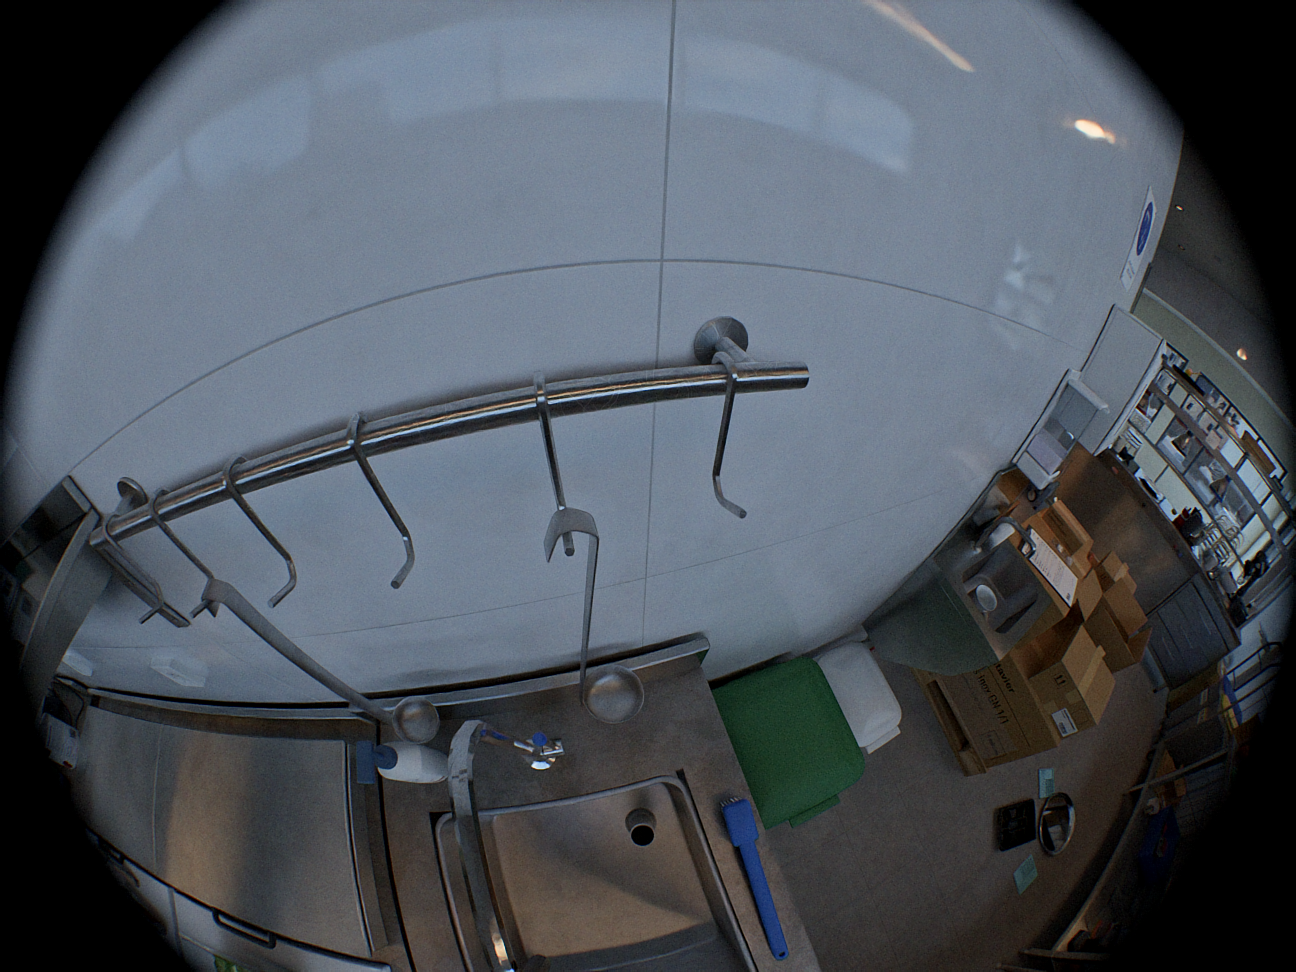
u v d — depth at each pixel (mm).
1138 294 269
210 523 160
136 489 103
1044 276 214
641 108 104
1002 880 562
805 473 332
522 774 457
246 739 331
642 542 334
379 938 197
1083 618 778
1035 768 887
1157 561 984
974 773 931
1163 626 859
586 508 280
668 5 65
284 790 300
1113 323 291
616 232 147
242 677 320
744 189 142
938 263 192
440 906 279
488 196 117
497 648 415
